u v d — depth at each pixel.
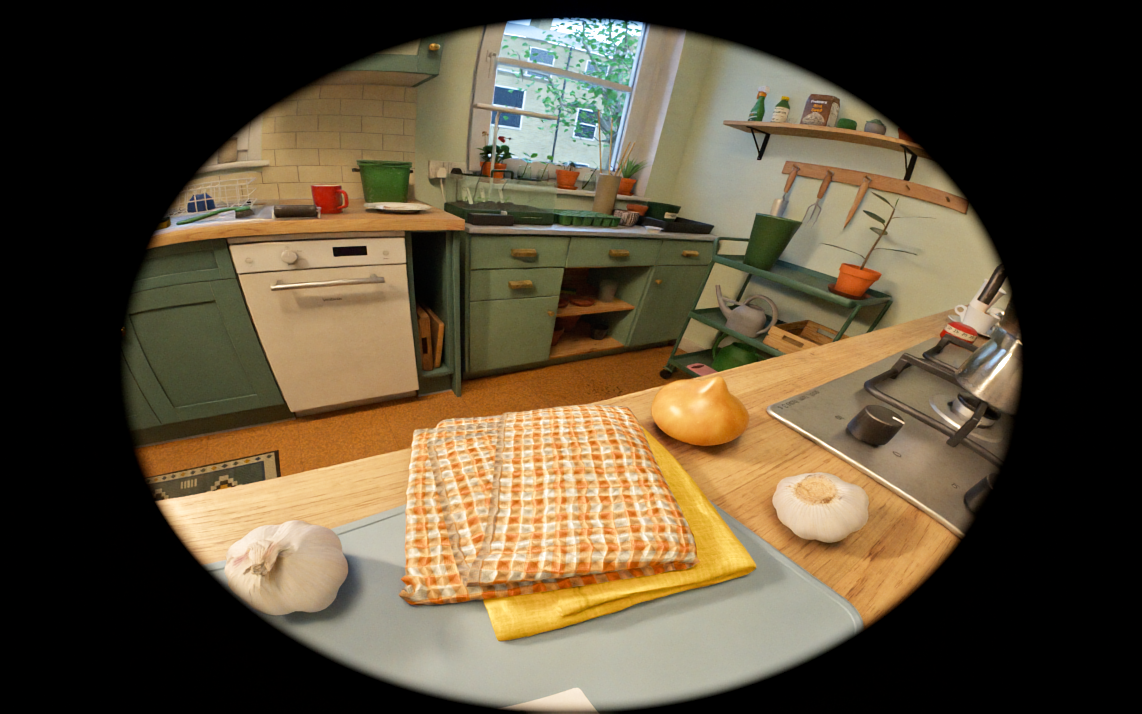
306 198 1.280
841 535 0.181
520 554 0.155
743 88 1.566
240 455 1.145
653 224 1.762
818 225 1.535
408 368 1.381
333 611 0.138
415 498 0.190
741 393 0.354
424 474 0.207
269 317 1.017
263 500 0.184
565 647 0.139
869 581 0.178
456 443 0.228
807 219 1.565
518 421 0.247
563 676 0.127
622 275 1.980
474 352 1.591
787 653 0.139
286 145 1.125
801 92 1.361
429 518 0.180
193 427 1.148
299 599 0.119
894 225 1.293
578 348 1.999
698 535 0.187
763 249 1.423
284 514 0.179
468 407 1.560
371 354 1.268
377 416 1.434
